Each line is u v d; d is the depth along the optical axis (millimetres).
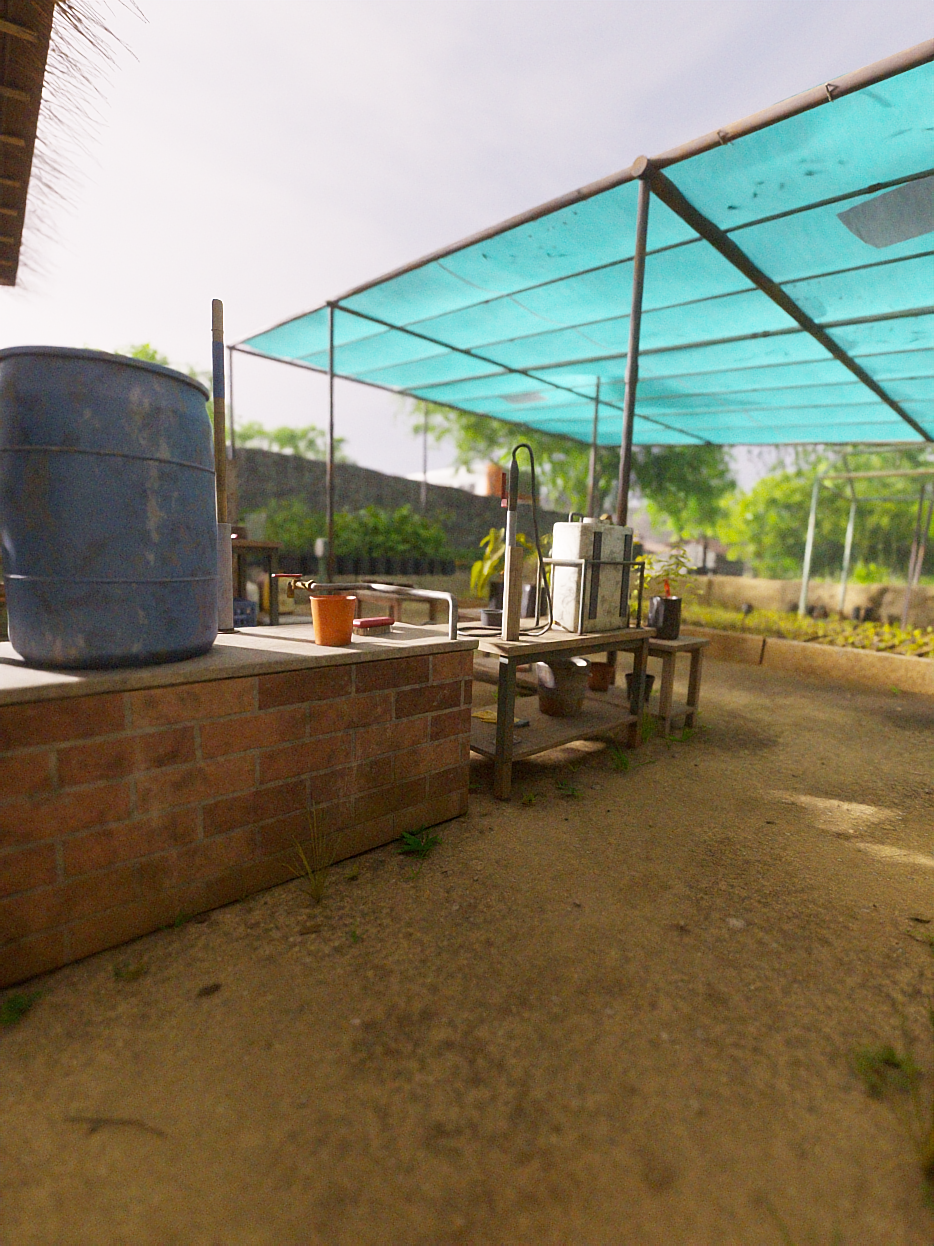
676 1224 634
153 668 1054
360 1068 814
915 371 5288
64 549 970
